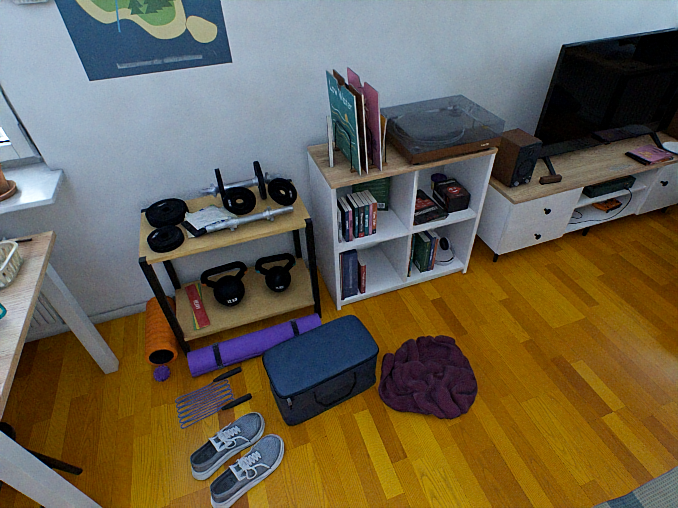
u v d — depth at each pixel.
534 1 1.770
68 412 1.681
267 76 1.583
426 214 1.953
